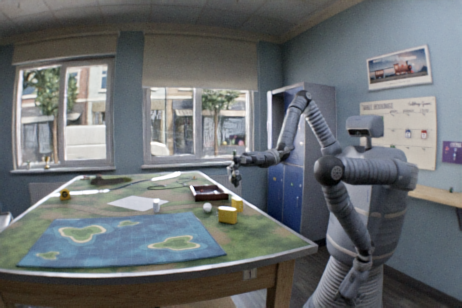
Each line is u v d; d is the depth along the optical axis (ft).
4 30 6.360
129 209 3.864
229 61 10.395
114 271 1.937
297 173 8.457
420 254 4.941
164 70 9.555
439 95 4.385
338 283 3.818
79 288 1.926
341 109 8.085
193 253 2.396
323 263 7.391
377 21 5.868
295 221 8.605
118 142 9.587
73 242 2.394
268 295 2.776
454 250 3.924
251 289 2.527
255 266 2.272
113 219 3.297
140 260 2.177
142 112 9.792
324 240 8.714
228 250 2.502
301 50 9.989
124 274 1.904
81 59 8.779
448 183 4.291
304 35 9.624
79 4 6.537
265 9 8.347
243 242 2.702
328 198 2.722
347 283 3.037
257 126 11.477
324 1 7.205
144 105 9.956
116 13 7.867
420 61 4.723
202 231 3.002
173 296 2.246
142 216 3.493
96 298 1.988
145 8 7.863
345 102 7.855
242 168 11.432
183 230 3.037
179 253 2.394
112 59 9.274
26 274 1.561
